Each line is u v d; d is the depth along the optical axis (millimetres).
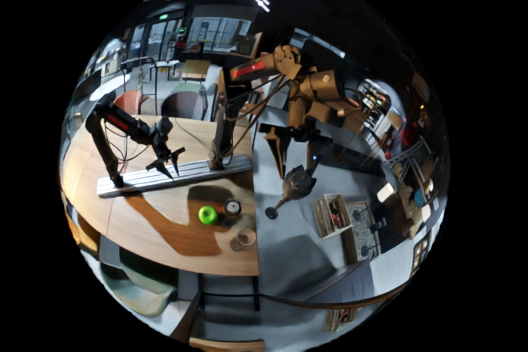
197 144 830
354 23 2593
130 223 420
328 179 2116
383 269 1085
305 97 260
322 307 264
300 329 134
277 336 115
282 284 1002
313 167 292
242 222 609
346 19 2660
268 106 3139
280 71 272
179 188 624
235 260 487
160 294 389
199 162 717
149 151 694
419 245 1051
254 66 320
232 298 653
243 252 519
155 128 438
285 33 3899
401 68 2270
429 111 1400
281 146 258
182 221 531
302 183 264
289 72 248
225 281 930
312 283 987
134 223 430
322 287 730
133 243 369
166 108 1117
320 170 2199
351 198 1986
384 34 1461
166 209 538
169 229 486
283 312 321
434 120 1186
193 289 782
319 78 217
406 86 2411
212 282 890
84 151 452
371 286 575
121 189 468
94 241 326
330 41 3918
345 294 573
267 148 2182
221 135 543
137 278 391
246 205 670
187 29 3382
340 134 3412
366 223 1555
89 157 466
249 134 1015
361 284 625
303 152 2370
